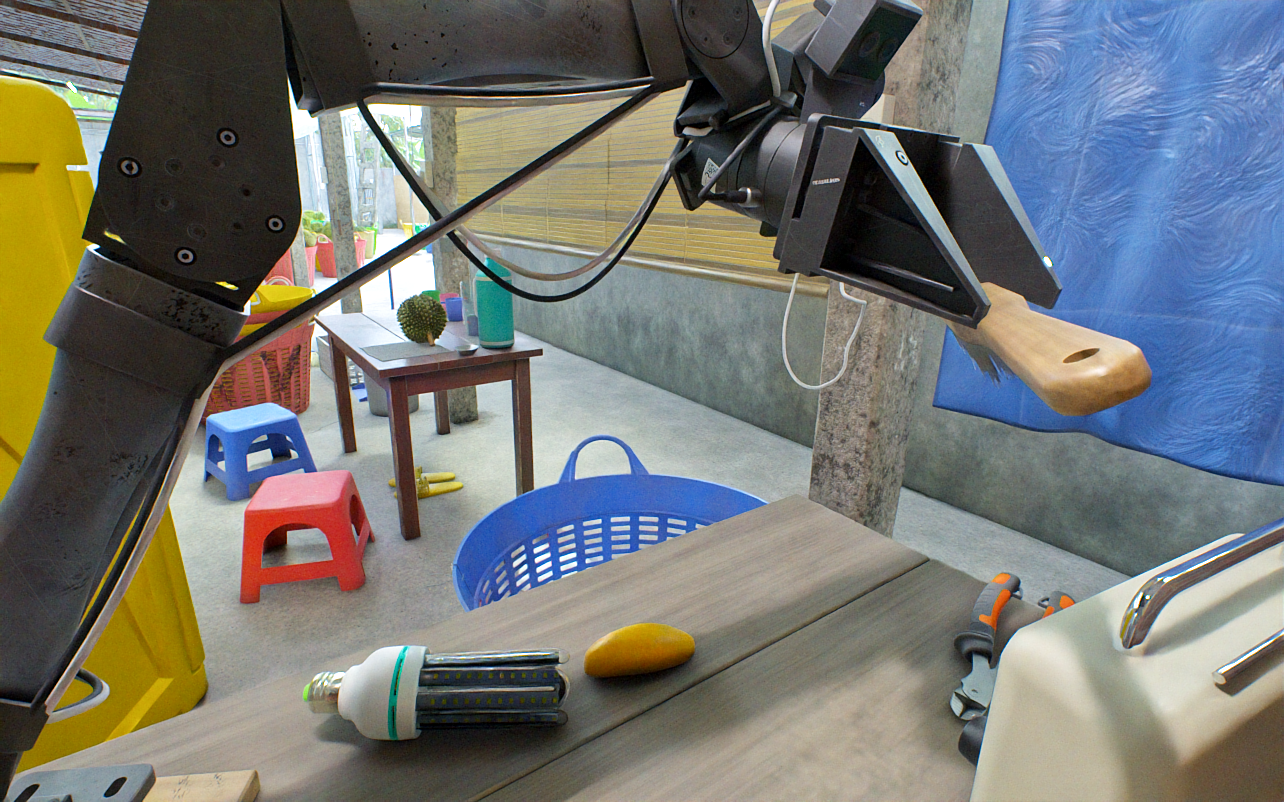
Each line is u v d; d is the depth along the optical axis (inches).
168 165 9.30
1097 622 13.00
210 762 16.73
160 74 8.99
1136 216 34.01
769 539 28.04
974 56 86.15
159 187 9.31
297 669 63.16
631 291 160.45
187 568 79.65
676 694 19.37
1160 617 13.19
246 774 15.62
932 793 16.14
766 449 120.00
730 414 137.55
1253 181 30.04
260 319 120.88
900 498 101.22
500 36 11.32
